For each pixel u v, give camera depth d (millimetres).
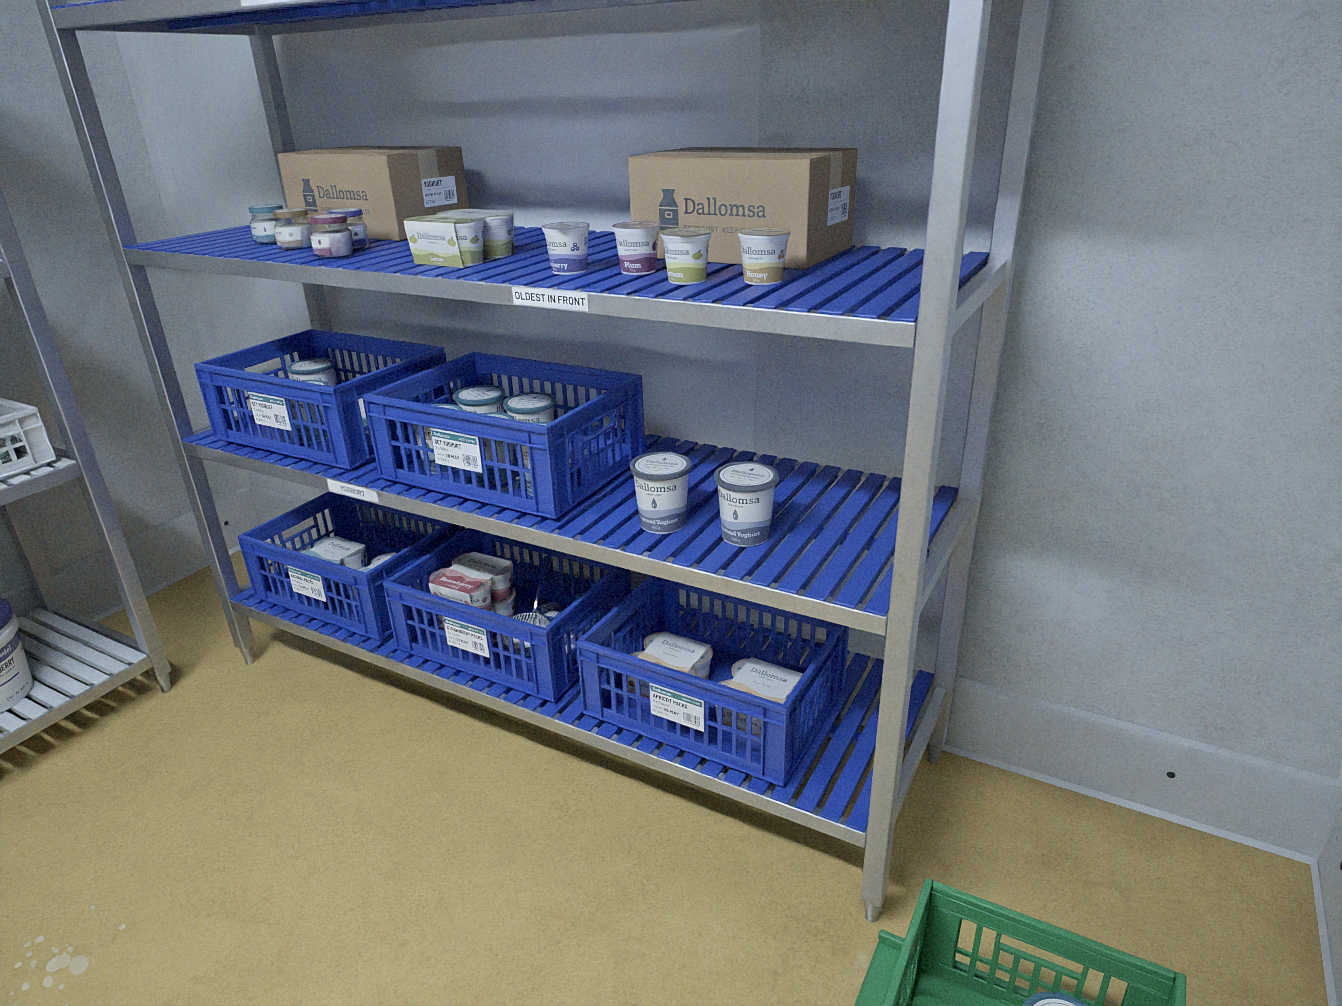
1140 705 1561
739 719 1500
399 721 1912
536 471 1412
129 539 2376
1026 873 1499
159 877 1549
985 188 1343
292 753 1830
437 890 1505
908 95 1343
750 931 1414
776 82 1431
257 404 1700
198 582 2488
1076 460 1442
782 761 1393
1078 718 1614
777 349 1626
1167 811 1597
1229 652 1447
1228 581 1402
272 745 1854
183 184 2263
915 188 1393
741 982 1334
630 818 1639
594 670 1543
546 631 1558
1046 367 1406
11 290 1608
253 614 1991
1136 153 1230
